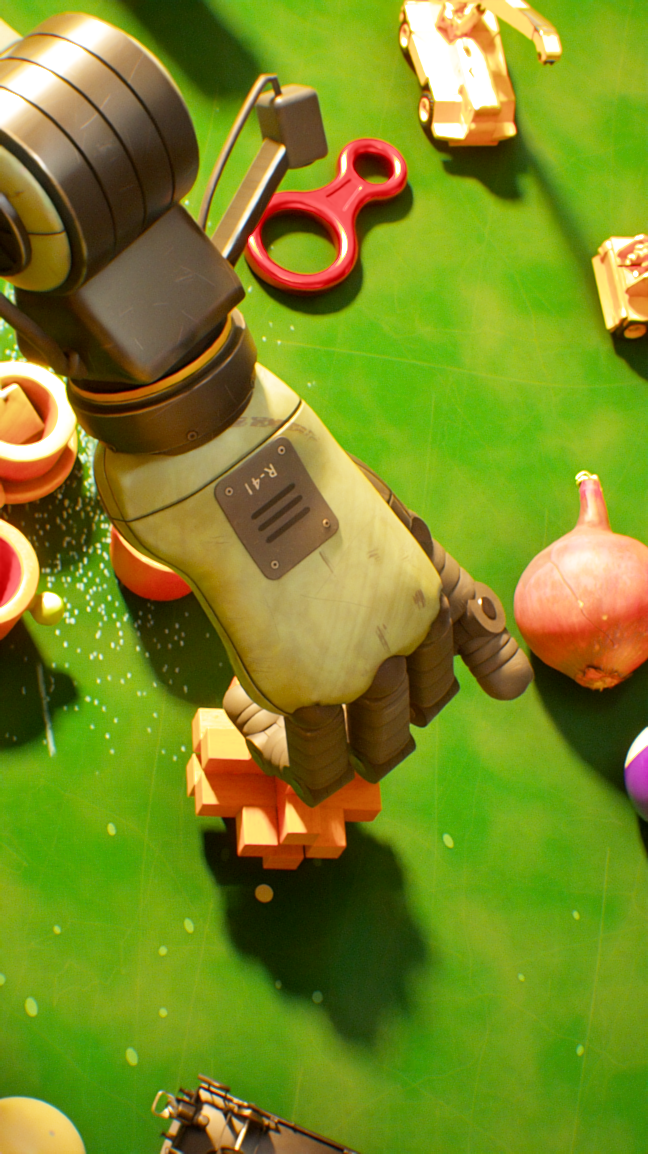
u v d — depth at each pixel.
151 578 1.079
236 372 0.786
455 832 1.095
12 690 1.072
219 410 0.788
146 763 1.072
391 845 1.084
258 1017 1.032
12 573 1.063
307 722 0.829
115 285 0.761
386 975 1.055
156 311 0.767
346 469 0.829
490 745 1.120
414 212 1.250
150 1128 0.998
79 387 0.797
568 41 1.331
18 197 0.720
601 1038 1.067
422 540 0.871
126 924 1.036
